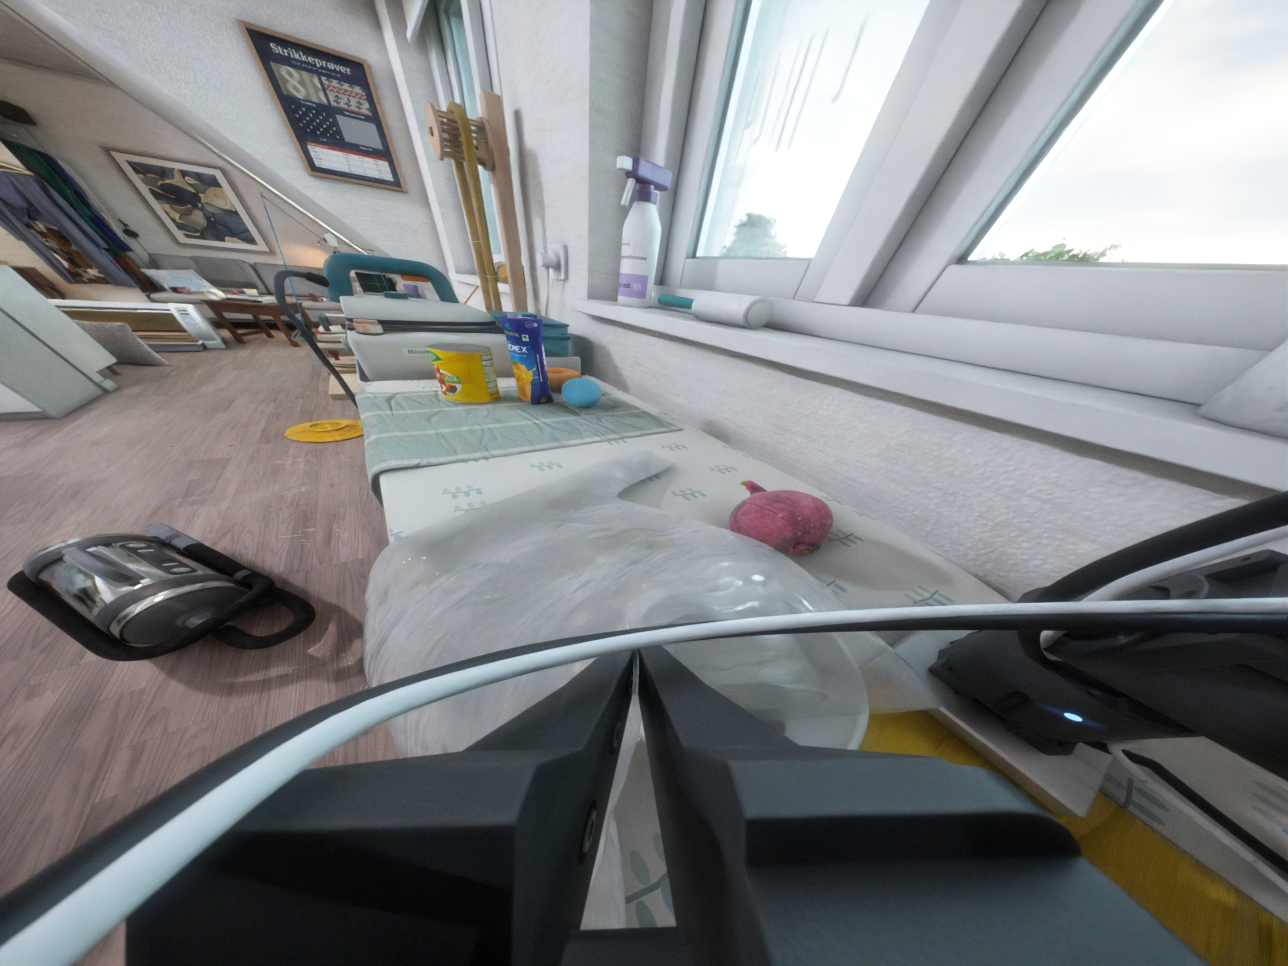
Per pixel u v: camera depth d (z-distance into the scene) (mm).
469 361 463
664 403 640
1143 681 104
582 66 490
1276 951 119
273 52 1074
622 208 625
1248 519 54
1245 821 151
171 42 1001
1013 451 277
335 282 551
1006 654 159
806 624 78
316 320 4083
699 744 51
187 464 1520
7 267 1897
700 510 324
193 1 972
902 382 295
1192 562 73
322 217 2131
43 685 750
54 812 590
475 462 363
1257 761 97
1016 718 157
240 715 736
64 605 778
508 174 727
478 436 416
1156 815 150
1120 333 284
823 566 271
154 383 2291
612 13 454
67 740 674
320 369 2898
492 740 52
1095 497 251
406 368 604
